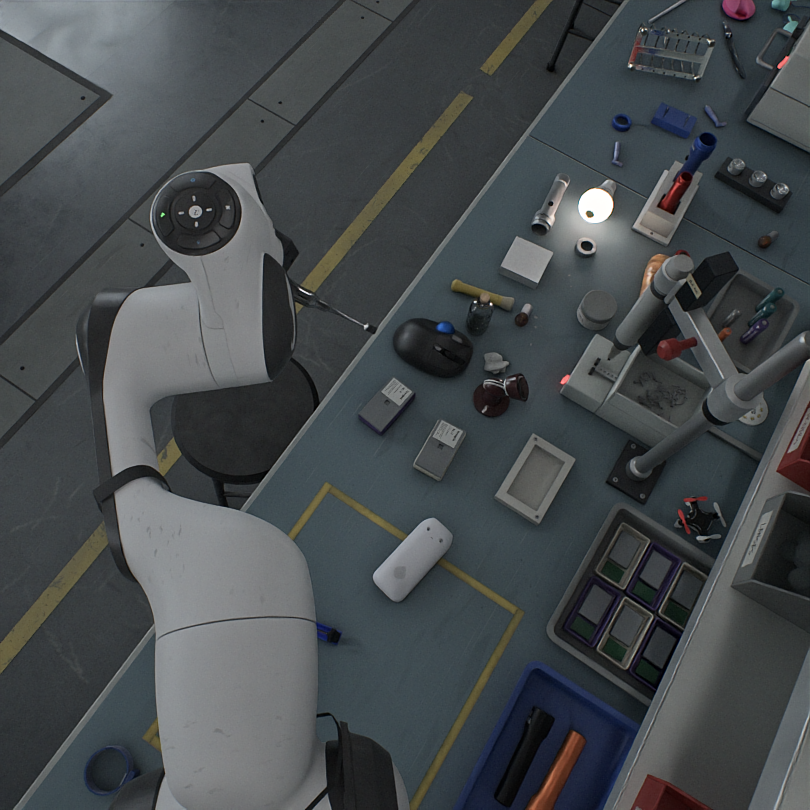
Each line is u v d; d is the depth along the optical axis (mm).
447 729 932
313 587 991
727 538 712
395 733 926
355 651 962
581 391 1084
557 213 1264
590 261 1229
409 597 993
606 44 1433
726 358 788
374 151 2270
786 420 749
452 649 970
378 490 1050
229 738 406
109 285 2024
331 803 453
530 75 2438
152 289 578
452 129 2324
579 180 1296
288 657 439
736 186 1305
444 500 1050
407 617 983
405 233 2156
